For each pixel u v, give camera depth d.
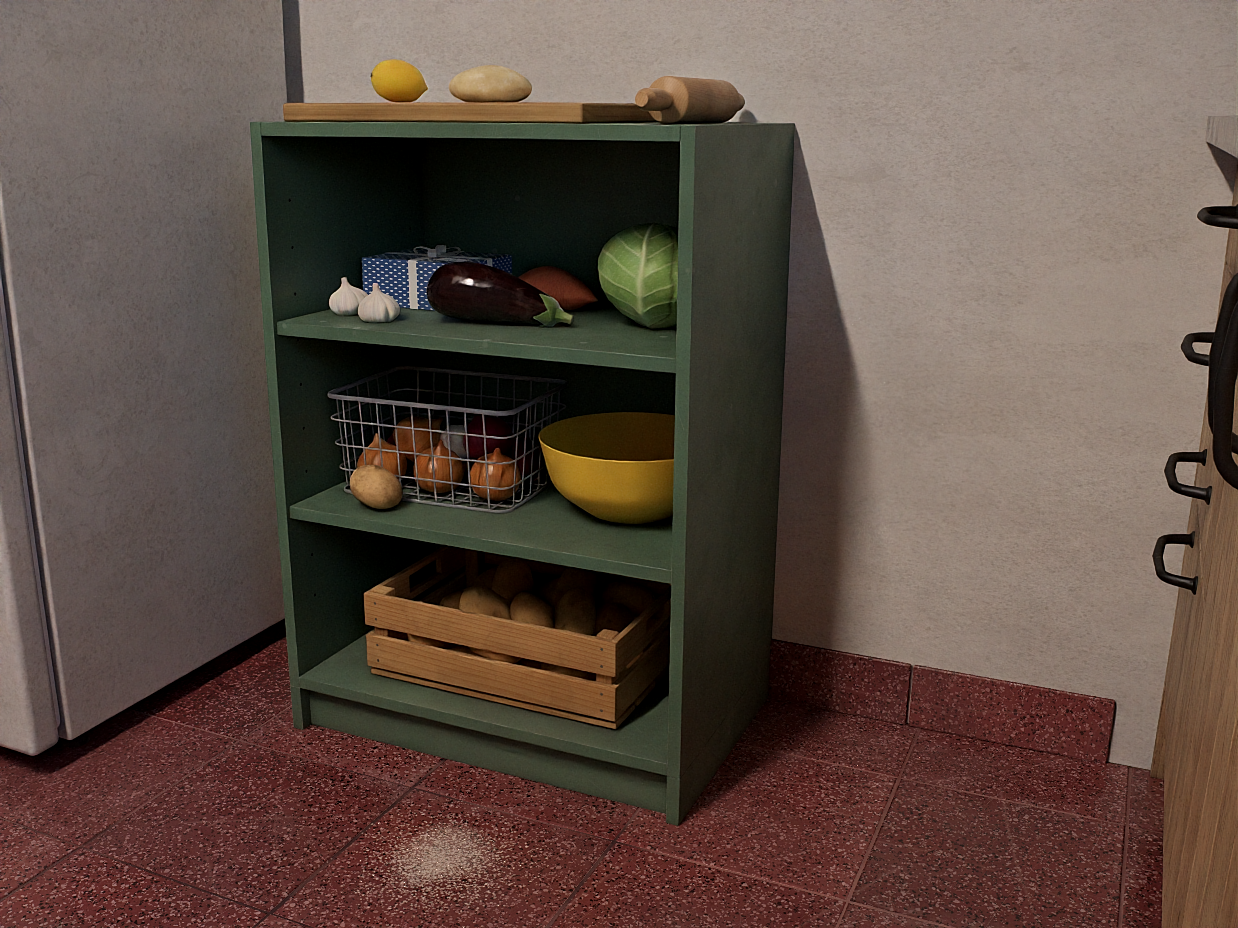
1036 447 1.653
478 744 1.693
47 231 1.548
